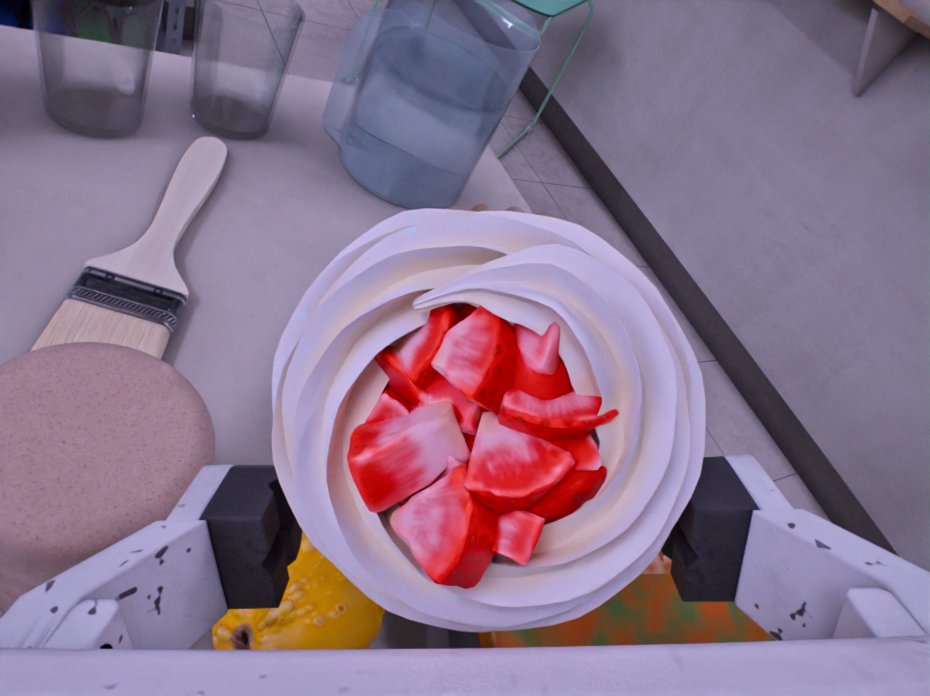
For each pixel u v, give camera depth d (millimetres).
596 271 78
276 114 487
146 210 369
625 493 85
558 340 79
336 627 206
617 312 79
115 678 56
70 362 206
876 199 1521
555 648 59
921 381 1464
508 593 86
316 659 58
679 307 2027
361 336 88
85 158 374
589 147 2310
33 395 194
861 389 1579
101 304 302
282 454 94
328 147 489
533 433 82
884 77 1485
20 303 298
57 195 348
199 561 91
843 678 54
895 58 1462
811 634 85
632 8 2102
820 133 1622
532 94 2552
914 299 1466
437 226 88
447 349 83
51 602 74
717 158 1878
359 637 212
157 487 193
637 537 85
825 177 1619
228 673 56
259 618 207
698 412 90
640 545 85
